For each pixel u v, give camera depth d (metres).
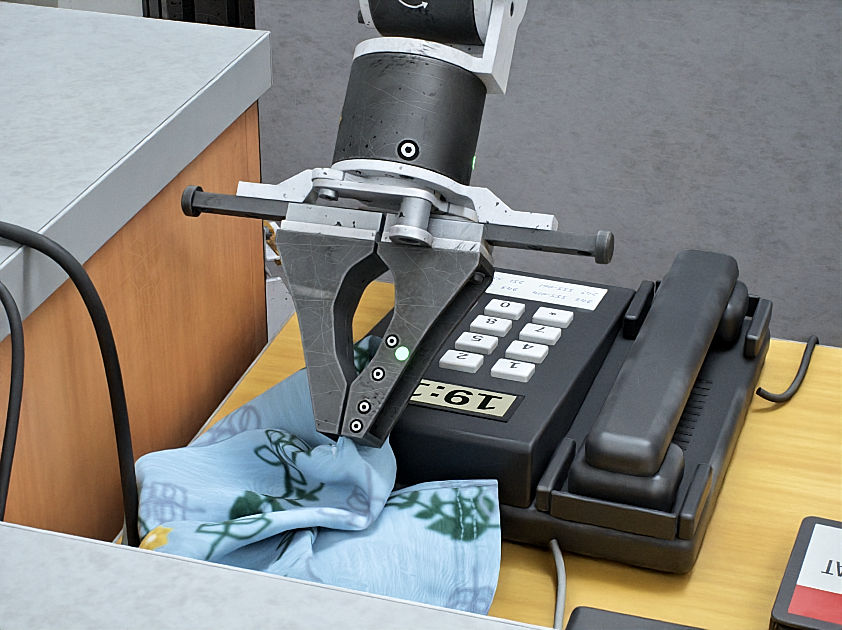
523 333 0.820
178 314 0.808
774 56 1.875
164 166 0.764
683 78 1.916
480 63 0.702
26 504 0.689
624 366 0.764
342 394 0.683
